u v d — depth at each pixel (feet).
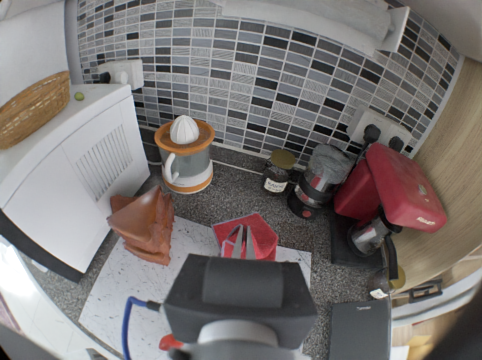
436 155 0.932
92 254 0.812
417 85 0.845
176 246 1.095
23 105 0.289
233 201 1.470
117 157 0.974
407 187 0.711
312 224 1.422
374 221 1.000
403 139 1.063
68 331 1.337
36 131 0.424
